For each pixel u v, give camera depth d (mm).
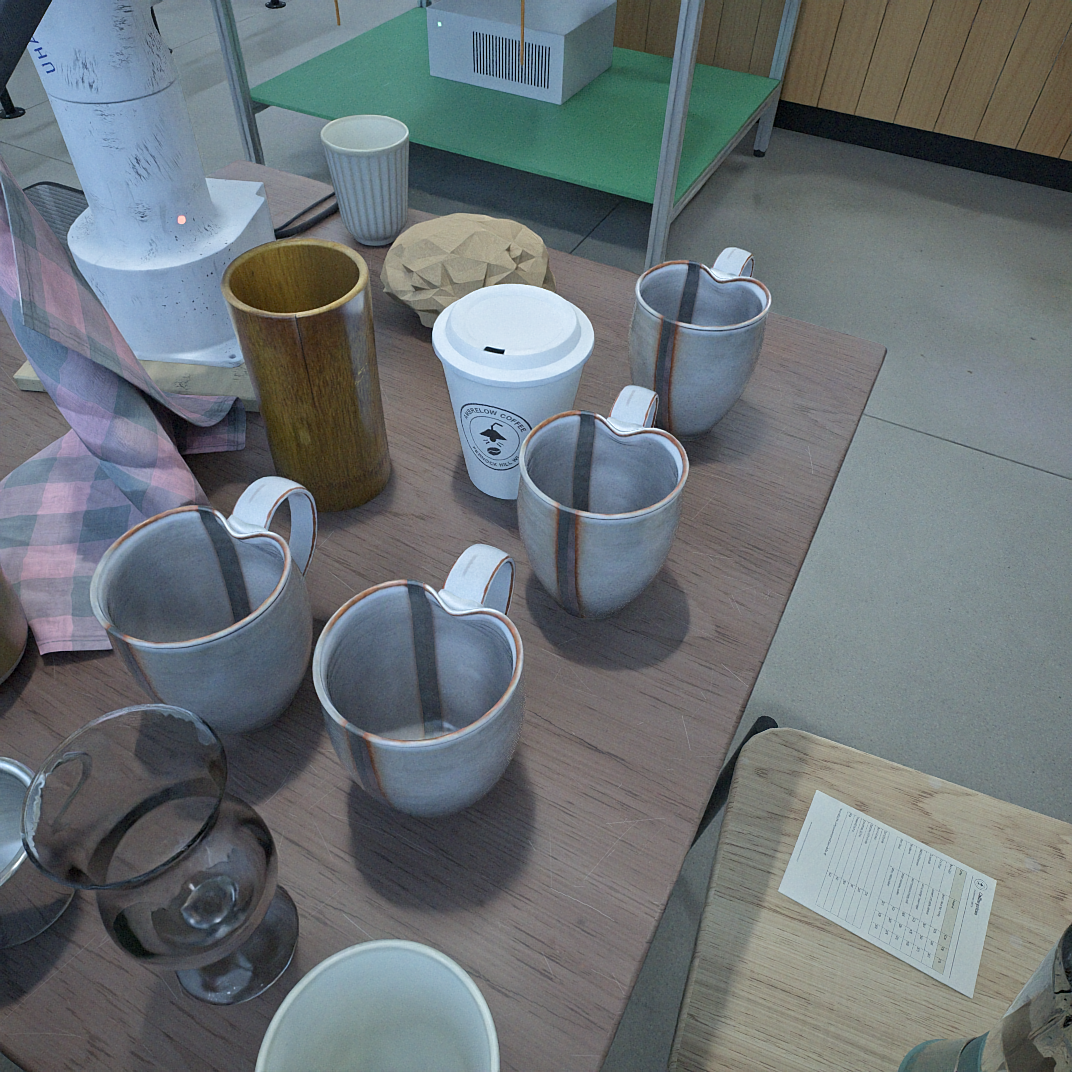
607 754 431
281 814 405
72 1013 346
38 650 464
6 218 373
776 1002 613
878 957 635
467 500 551
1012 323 2041
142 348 614
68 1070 333
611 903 381
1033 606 1450
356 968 284
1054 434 1763
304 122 2722
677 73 1695
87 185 553
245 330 444
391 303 705
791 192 2480
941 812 714
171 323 598
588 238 2265
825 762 743
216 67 3022
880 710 1303
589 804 413
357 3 3551
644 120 2236
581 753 431
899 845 693
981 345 1975
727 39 2656
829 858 684
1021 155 2524
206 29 3287
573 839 401
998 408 1817
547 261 661
